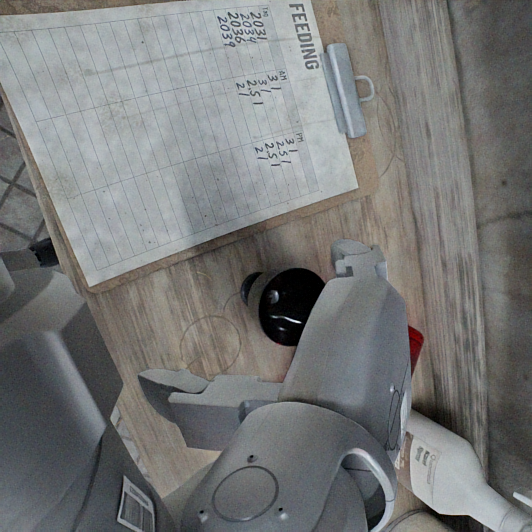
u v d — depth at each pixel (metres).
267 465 0.100
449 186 0.420
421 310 0.523
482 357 0.466
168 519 0.078
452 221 0.434
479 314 0.448
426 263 0.493
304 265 0.422
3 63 0.254
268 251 0.398
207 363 0.385
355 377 0.137
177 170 0.334
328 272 0.439
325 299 0.170
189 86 0.325
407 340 0.186
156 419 0.366
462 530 0.612
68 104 0.280
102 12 0.278
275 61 0.360
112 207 0.312
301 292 0.371
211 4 0.319
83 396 0.050
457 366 0.504
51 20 0.263
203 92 0.332
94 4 0.276
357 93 0.402
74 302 0.055
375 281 0.177
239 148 0.359
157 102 0.314
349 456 0.132
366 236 0.457
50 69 0.269
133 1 0.289
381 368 0.144
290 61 0.367
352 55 0.406
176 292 0.358
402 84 0.424
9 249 0.922
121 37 0.289
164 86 0.314
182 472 0.389
